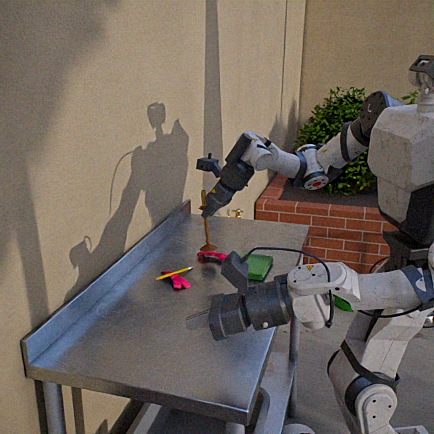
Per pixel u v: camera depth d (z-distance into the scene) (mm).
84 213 1209
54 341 1121
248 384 970
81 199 1190
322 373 2317
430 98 1095
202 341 1105
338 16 4430
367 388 1271
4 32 912
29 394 1084
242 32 2490
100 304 1269
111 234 1351
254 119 2954
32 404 1098
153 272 1437
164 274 1413
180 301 1274
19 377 1044
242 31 2488
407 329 1241
